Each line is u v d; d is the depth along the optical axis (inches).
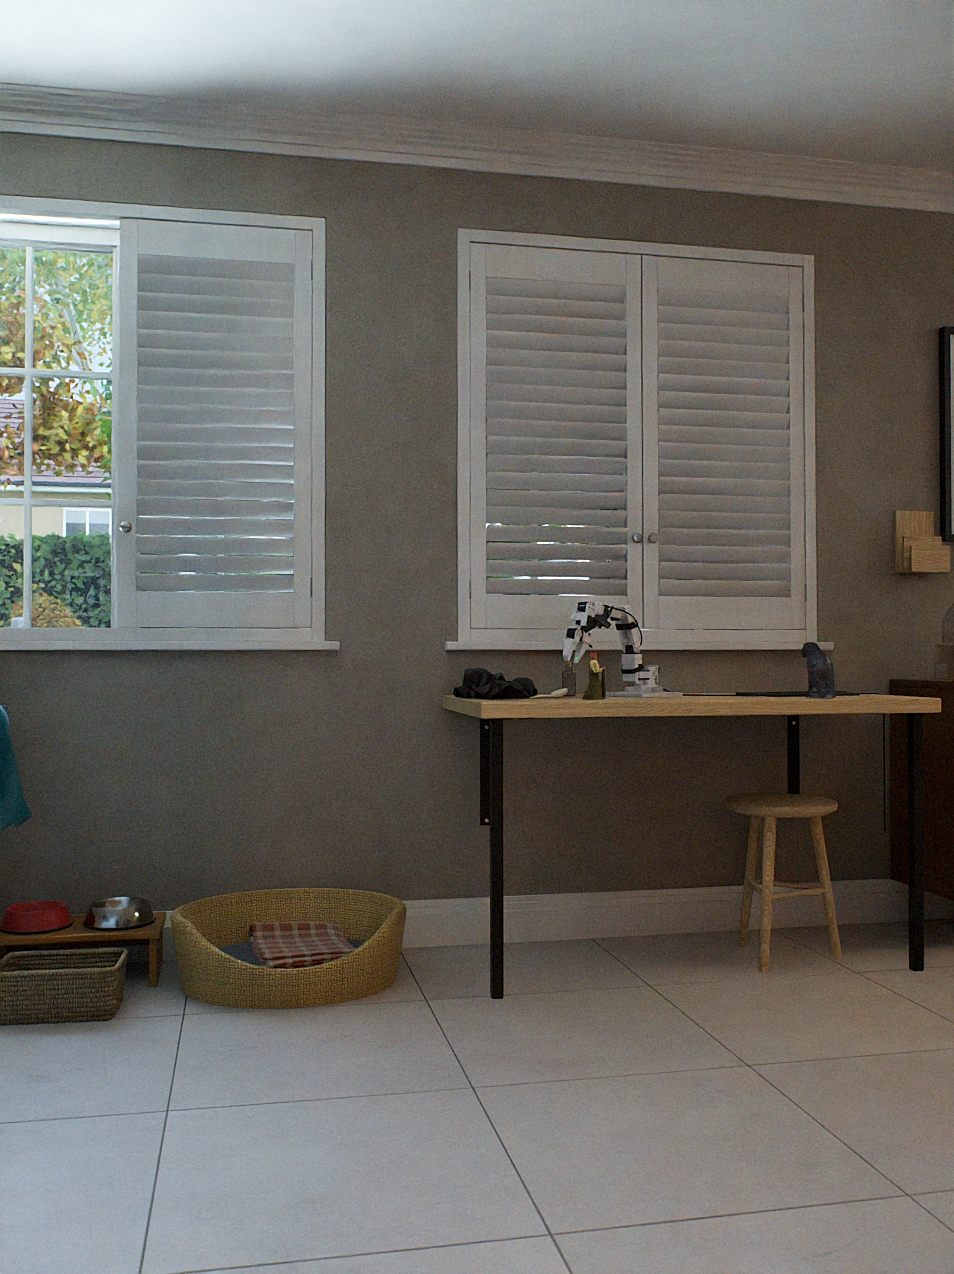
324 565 133.55
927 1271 63.13
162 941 126.53
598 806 139.77
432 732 135.77
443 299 136.83
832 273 147.21
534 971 124.20
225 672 131.04
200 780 130.29
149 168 130.16
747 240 144.89
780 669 144.89
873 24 111.55
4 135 127.03
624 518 141.52
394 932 117.36
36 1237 67.00
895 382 148.79
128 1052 98.68
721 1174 75.26
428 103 127.83
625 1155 78.21
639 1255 65.05
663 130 134.46
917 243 149.77
